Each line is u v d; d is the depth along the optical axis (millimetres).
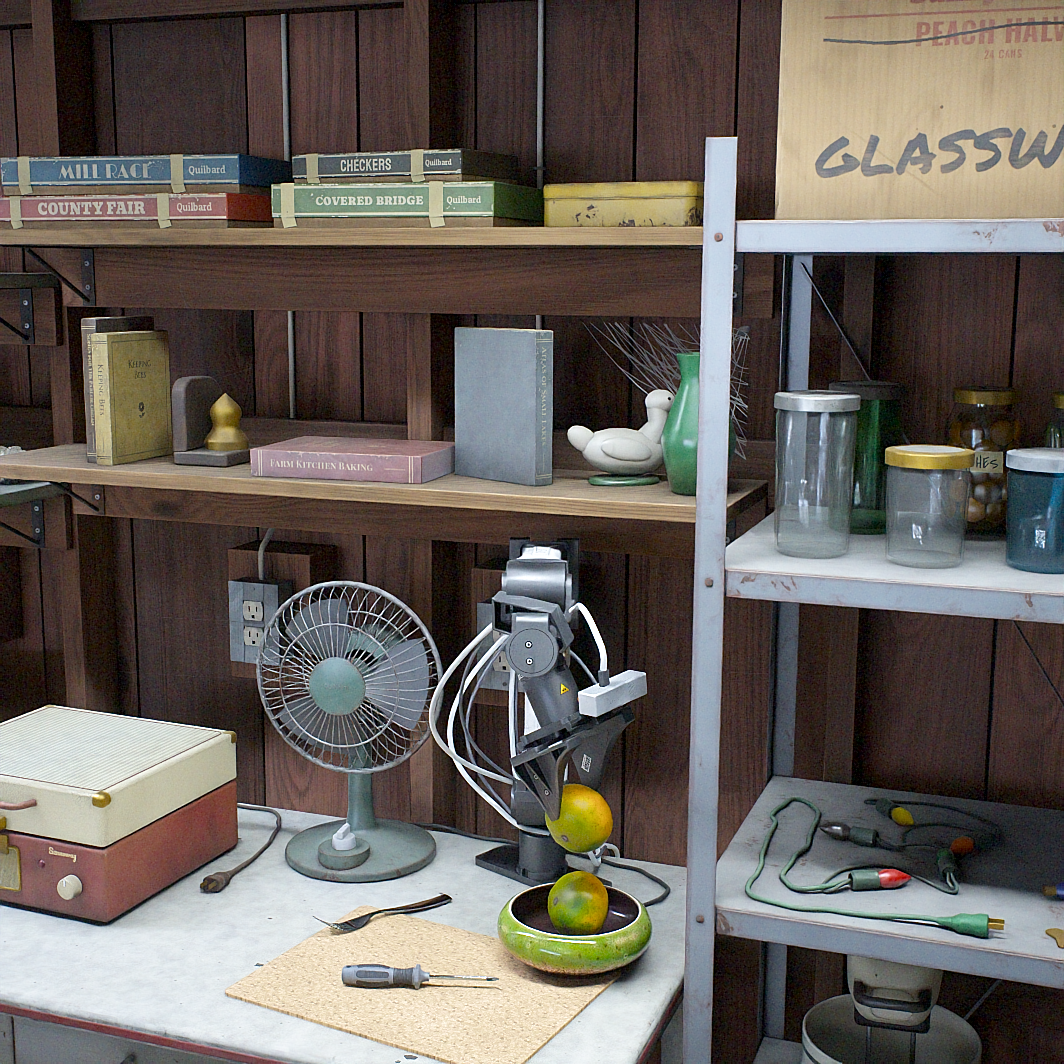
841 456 1952
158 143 2330
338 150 2225
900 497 1979
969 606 1477
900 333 1990
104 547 2457
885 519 1863
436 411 2161
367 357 2265
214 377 2363
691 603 2151
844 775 2019
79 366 2365
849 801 1944
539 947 1718
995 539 1729
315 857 2060
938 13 1448
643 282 1987
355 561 2327
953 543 1702
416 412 2151
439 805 2268
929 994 1631
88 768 1952
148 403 2158
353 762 2080
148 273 2246
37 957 1805
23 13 2320
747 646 2131
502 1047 1594
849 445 1946
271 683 2415
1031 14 1425
